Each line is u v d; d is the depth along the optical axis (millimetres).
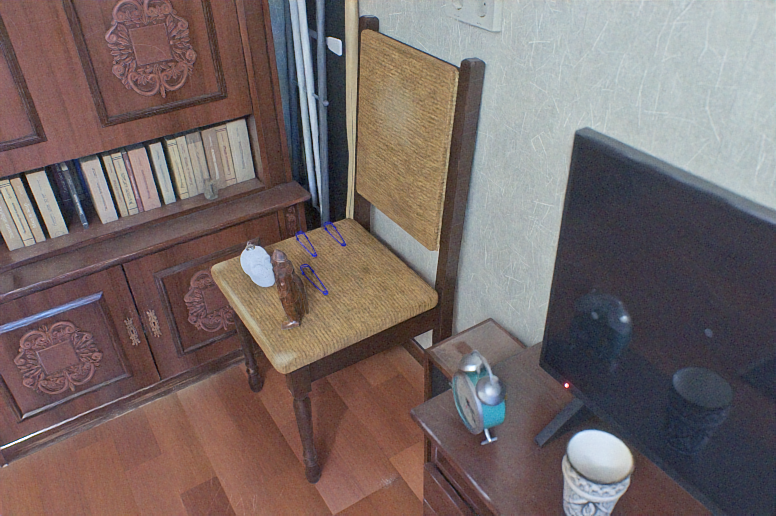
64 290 1571
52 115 1424
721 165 905
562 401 1053
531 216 1304
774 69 799
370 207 1807
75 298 1597
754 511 769
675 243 735
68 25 1356
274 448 1746
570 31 1056
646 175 737
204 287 1790
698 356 762
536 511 892
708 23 852
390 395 1890
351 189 1874
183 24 1475
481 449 980
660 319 793
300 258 1648
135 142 1555
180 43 1496
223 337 1906
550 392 1070
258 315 1474
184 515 1588
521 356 1140
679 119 938
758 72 818
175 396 1911
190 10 1476
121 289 1654
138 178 1663
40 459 1738
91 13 1369
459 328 1724
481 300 1579
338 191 1958
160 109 1540
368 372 1969
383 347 1524
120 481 1674
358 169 1701
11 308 1520
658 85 948
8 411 1647
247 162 1817
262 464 1704
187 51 1512
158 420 1838
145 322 1742
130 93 1493
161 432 1802
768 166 848
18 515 1601
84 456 1742
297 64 1795
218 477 1675
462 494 1080
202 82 1573
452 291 1548
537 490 919
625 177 764
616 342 875
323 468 1689
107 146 1523
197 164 1740
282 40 2027
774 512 744
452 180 1381
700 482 829
